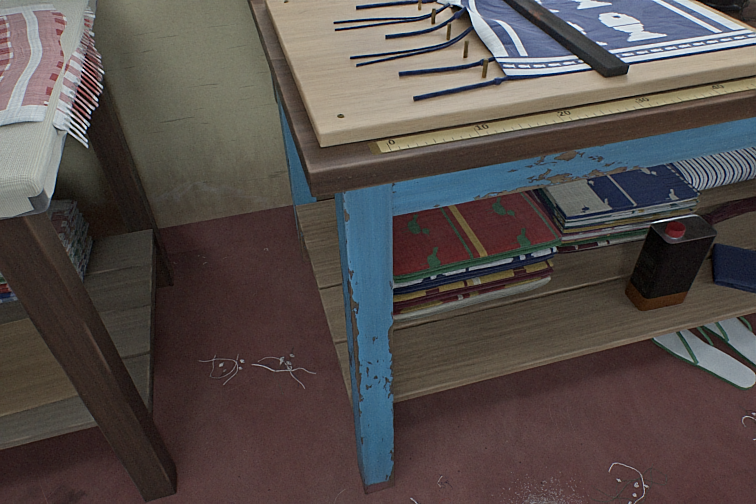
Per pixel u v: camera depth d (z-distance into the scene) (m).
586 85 0.663
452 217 1.223
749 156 1.513
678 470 1.171
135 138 1.438
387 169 0.597
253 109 1.473
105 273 1.330
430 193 0.706
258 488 1.157
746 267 1.278
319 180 0.583
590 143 0.652
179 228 1.643
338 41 0.776
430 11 0.853
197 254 1.690
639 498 1.129
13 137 0.673
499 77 0.666
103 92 1.220
